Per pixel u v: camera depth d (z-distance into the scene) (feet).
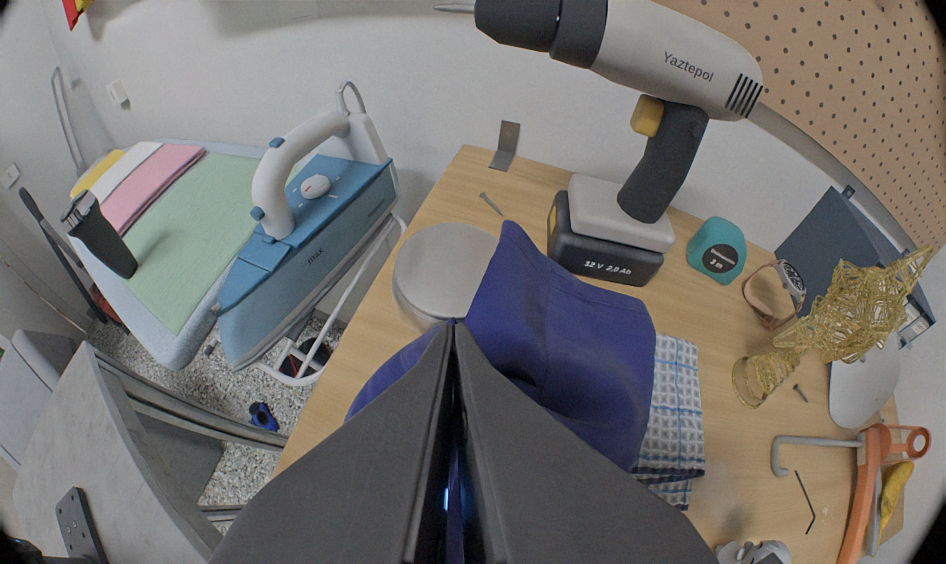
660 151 0.561
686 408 0.577
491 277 0.605
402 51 1.003
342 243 0.984
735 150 0.832
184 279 0.892
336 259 0.984
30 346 0.627
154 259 0.933
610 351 0.634
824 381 0.620
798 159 0.698
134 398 0.752
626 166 1.098
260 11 0.908
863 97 0.329
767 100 0.592
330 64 1.109
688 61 0.358
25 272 1.497
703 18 0.524
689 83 0.389
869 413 0.406
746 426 0.569
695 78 0.376
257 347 0.800
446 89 1.096
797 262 0.855
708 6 0.488
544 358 0.560
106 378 0.569
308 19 0.936
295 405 3.186
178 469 1.888
